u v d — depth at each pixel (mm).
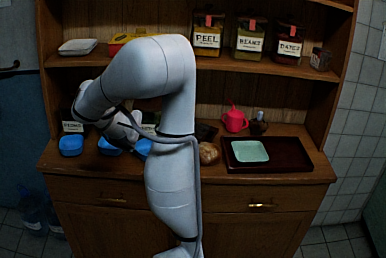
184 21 1114
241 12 1040
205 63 998
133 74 404
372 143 1471
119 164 1069
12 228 1632
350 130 1419
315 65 1050
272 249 1357
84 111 638
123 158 1099
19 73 1220
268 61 1071
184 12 1093
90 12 1074
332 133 1428
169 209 497
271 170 1072
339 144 1469
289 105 1328
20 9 1040
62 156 1079
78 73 1225
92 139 1181
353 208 1784
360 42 1143
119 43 973
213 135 1230
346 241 1733
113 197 1121
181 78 436
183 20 1112
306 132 1326
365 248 1661
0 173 1582
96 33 1128
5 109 1326
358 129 1416
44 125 1389
